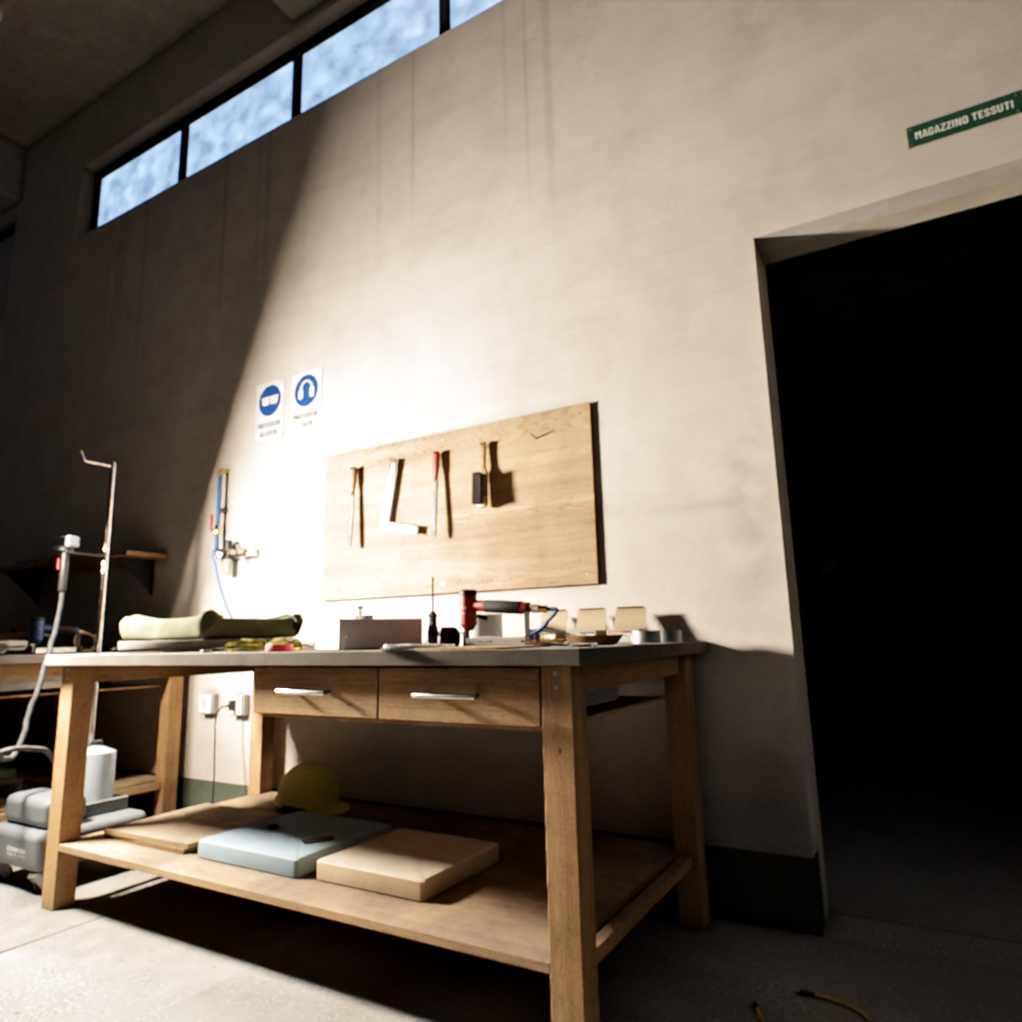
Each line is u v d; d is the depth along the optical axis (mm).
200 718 3341
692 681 2127
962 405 6377
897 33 2143
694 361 2325
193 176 4070
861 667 6487
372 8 3597
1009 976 1660
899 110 2107
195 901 2264
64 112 4972
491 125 2940
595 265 2577
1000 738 5059
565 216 2678
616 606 2341
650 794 2191
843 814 3159
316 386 3258
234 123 4122
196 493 3614
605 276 2549
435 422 2861
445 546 2720
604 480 2431
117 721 3677
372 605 2891
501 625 2359
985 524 6154
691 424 2299
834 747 4985
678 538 2265
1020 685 5864
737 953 1811
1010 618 5965
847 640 6056
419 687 1600
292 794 2545
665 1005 1564
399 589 2807
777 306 5146
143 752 3527
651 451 2357
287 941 1945
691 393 2315
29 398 4715
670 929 1967
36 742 4049
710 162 2401
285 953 1870
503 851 2060
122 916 2151
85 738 2348
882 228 2245
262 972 1765
